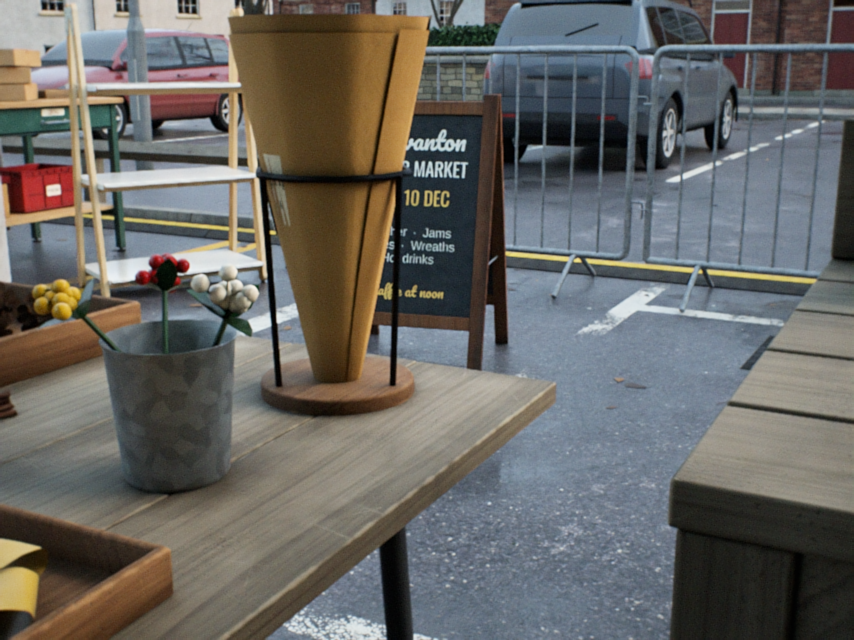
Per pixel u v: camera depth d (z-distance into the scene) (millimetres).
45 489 725
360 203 851
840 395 484
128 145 6875
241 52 828
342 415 876
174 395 694
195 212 6534
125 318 1077
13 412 872
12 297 1112
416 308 3474
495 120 3400
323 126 817
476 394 931
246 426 850
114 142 5599
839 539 363
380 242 880
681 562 395
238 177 4750
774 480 386
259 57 811
